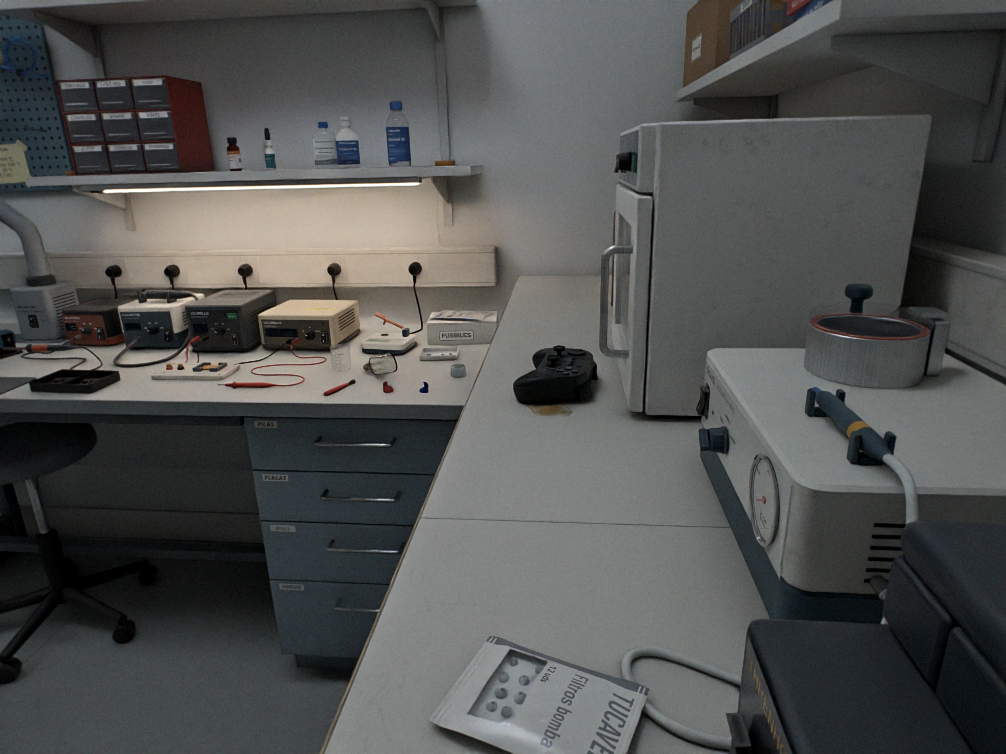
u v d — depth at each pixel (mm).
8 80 1784
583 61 1643
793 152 696
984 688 197
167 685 1599
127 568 1930
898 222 707
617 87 1654
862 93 1069
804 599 418
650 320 769
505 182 1755
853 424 431
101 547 1902
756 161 702
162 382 1443
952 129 817
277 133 1774
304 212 1835
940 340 561
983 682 198
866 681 235
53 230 1927
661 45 1614
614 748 357
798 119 686
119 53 1750
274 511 1433
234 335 1626
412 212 1805
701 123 697
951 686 214
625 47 1624
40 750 1427
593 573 519
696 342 771
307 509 1423
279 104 1750
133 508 2211
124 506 2212
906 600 244
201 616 1841
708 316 760
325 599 1494
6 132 1830
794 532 411
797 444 448
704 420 669
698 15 1360
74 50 1759
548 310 1403
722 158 705
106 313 1713
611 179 1725
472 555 547
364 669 427
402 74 1696
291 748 1419
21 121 1816
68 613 1867
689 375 784
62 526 2251
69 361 1618
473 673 412
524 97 1683
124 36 1735
